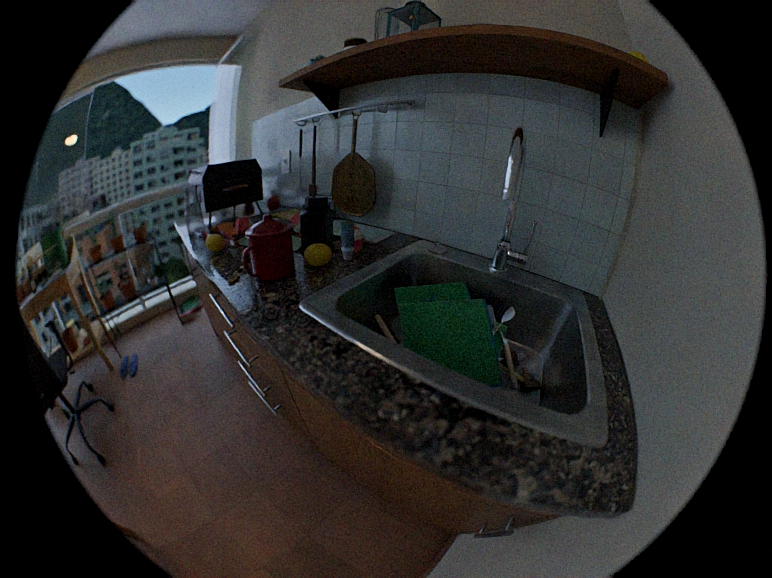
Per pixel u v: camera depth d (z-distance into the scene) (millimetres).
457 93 517
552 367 421
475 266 591
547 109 402
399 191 752
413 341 444
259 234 398
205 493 440
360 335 332
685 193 133
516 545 174
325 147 862
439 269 642
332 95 702
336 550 397
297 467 732
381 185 783
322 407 386
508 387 435
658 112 153
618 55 118
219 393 977
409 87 581
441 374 275
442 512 344
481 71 440
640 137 267
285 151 1006
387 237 743
